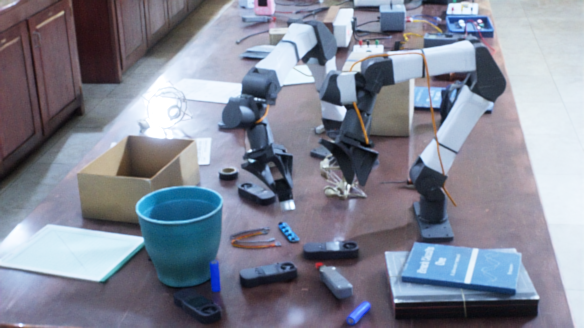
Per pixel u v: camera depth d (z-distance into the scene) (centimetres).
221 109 301.5
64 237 214.4
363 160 199.5
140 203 192.0
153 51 733.6
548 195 445.7
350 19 374.9
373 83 197.7
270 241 209.7
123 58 653.3
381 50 338.1
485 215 218.8
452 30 376.3
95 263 201.6
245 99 208.7
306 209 225.6
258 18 415.8
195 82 330.7
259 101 212.2
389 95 267.3
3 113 473.2
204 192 197.2
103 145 273.5
